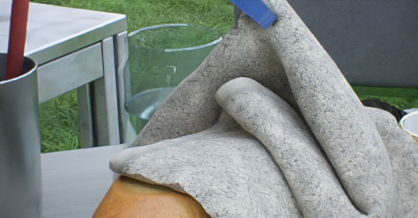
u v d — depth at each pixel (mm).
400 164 667
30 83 738
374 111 698
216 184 583
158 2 4166
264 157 613
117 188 595
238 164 599
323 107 616
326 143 613
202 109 664
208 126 678
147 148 613
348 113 614
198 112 664
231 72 649
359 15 2311
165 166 592
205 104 663
